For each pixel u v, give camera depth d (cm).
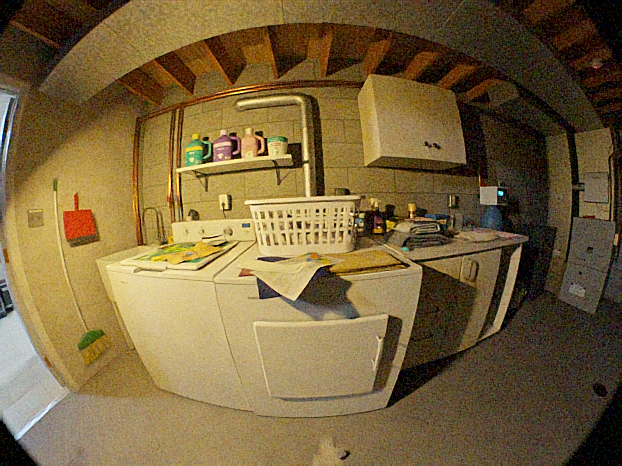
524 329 76.4
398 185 134.3
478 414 39.8
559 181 84.4
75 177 70.3
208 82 125.2
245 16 46.6
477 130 124.3
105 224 100.8
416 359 82.8
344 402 64.3
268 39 79.6
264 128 130.8
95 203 90.6
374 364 53.2
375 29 82.8
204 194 137.9
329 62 121.8
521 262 122.3
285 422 64.7
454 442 32.3
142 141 132.0
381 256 65.1
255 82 125.5
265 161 115.7
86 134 73.1
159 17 33.3
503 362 61.9
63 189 61.3
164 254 78.5
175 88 125.3
